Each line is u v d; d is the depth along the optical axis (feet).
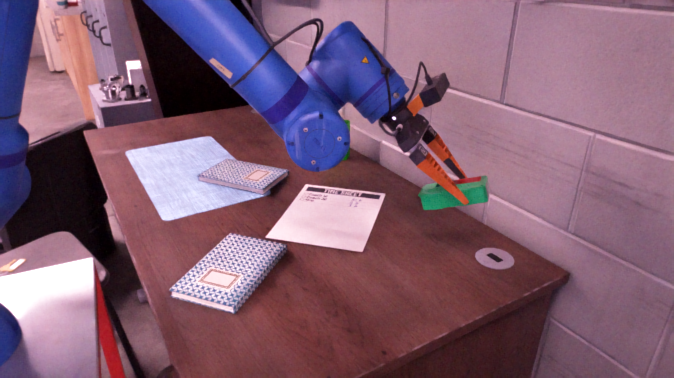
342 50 2.696
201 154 4.852
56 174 6.276
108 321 3.552
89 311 2.879
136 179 4.331
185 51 6.512
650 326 2.683
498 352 3.016
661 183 2.455
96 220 7.205
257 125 5.693
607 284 2.851
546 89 2.900
